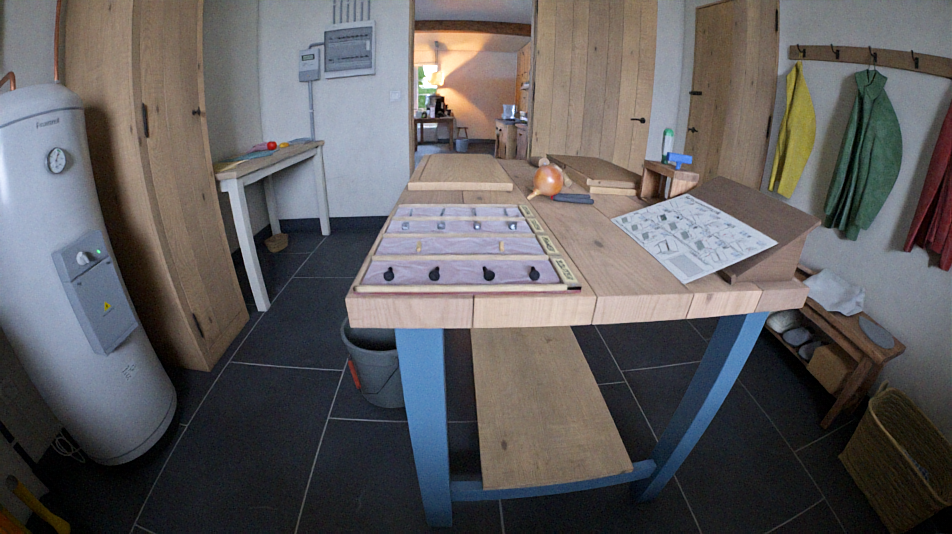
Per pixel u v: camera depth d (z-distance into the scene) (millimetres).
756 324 541
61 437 579
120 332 692
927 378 577
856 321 922
